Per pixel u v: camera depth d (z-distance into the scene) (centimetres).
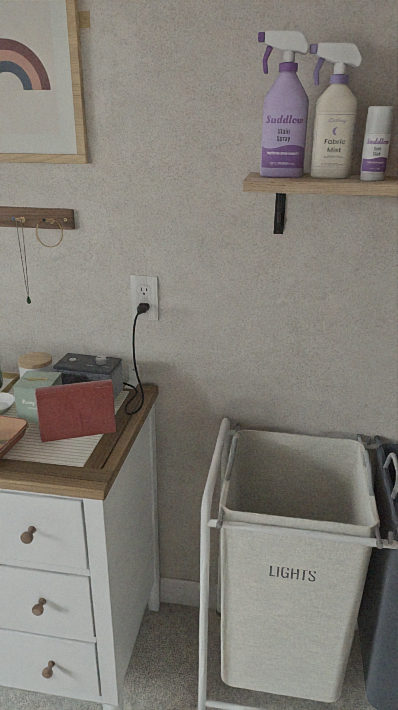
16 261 135.7
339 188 100.6
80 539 108.4
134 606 139.3
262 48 108.6
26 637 123.1
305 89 110.2
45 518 107.7
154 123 117.5
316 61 107.9
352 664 153.1
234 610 121.6
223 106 113.9
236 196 120.7
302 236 121.8
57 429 115.5
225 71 111.3
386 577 114.9
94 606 115.9
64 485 102.4
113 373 129.0
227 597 120.7
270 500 145.6
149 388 139.4
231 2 106.3
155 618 166.5
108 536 109.6
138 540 138.2
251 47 108.8
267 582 116.5
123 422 123.7
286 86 100.9
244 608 120.8
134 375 142.8
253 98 112.4
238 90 112.3
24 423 118.0
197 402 143.2
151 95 115.4
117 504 116.5
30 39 114.1
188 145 118.1
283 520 108.8
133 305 134.6
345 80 100.2
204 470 151.4
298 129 103.4
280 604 118.5
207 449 148.5
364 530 106.6
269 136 104.8
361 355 130.6
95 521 106.4
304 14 105.1
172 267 129.7
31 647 124.2
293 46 99.2
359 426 138.2
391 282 122.6
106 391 115.3
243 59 109.9
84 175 124.4
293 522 108.6
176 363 139.6
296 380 136.0
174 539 163.2
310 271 124.6
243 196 120.5
